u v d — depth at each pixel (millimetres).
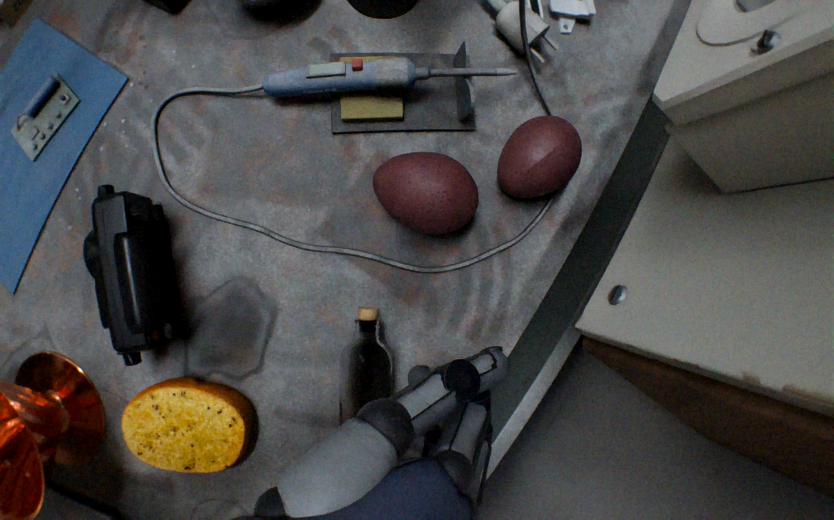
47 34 259
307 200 306
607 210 321
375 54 311
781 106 65
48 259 266
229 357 293
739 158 87
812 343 57
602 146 351
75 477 265
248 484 294
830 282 59
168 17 284
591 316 136
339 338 309
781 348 64
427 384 146
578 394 271
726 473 138
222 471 291
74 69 266
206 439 266
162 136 285
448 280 324
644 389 141
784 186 82
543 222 339
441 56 321
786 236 76
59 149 265
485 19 332
